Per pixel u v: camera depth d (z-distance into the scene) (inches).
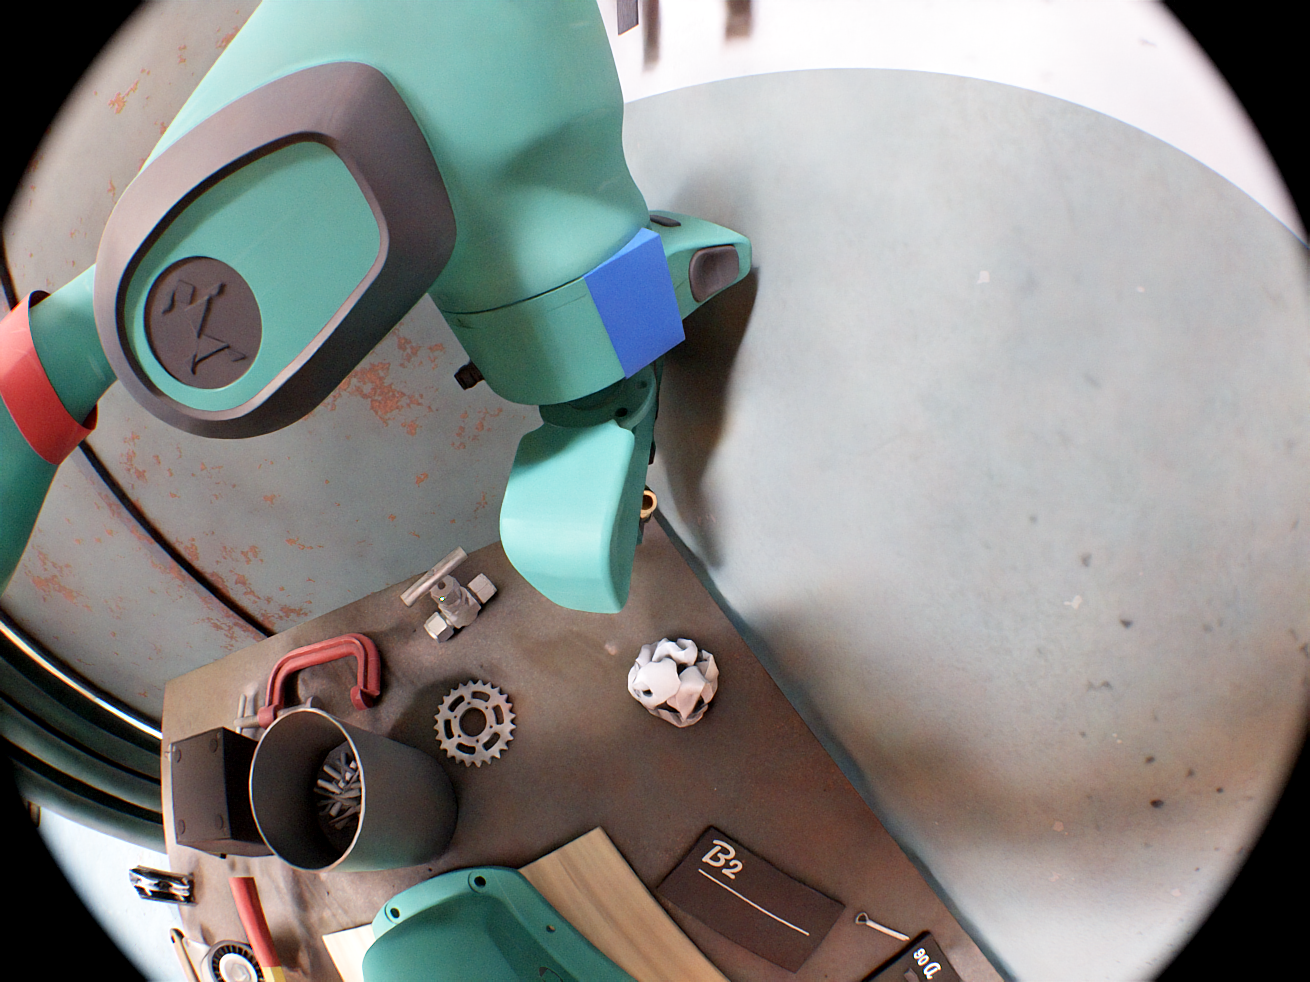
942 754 6.16
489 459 23.91
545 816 8.44
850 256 4.99
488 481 24.93
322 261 2.18
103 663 9.96
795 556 9.45
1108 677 2.72
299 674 10.54
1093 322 2.30
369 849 4.69
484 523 26.99
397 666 11.35
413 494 22.36
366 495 20.48
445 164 2.58
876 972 4.20
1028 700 4.10
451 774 9.04
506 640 12.31
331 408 16.33
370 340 3.27
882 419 5.76
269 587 19.43
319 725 6.77
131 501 10.00
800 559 9.29
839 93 3.52
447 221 2.90
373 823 4.99
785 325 6.91
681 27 4.74
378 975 2.74
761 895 6.54
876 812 9.07
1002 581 4.42
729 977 4.99
